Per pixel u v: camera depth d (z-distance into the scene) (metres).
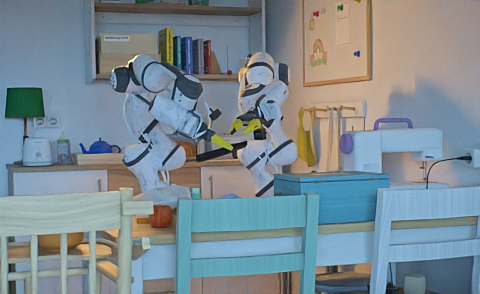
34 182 4.107
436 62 3.194
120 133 4.651
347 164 3.001
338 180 2.614
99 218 1.781
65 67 4.541
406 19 3.393
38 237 2.114
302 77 4.394
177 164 3.314
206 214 2.338
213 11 4.630
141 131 3.254
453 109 3.096
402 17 3.422
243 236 2.485
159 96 2.934
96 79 4.509
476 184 2.974
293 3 4.480
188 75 2.993
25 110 4.266
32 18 4.476
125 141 4.662
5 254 1.714
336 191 2.612
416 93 3.336
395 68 3.486
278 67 3.542
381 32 3.589
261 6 4.667
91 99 4.593
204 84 4.800
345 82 3.899
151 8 4.472
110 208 1.792
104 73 4.411
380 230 2.531
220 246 2.505
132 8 4.462
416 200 2.558
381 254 2.549
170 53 4.518
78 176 4.176
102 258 2.078
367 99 3.724
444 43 3.140
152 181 3.246
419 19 3.300
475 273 2.714
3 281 1.719
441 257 2.619
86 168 4.173
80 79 4.570
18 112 4.262
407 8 3.383
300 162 4.449
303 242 2.453
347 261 2.645
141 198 2.919
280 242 2.568
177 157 3.301
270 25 4.804
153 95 4.705
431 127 3.239
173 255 2.458
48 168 4.113
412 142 3.014
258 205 2.369
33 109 4.285
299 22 4.412
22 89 4.268
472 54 2.975
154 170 3.243
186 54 4.553
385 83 3.568
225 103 4.846
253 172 3.567
